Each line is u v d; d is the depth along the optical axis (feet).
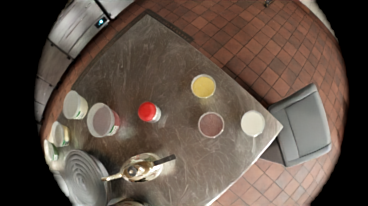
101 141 1.821
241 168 1.572
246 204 3.906
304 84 4.567
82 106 1.823
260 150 1.592
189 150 1.685
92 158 1.579
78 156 1.569
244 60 4.999
